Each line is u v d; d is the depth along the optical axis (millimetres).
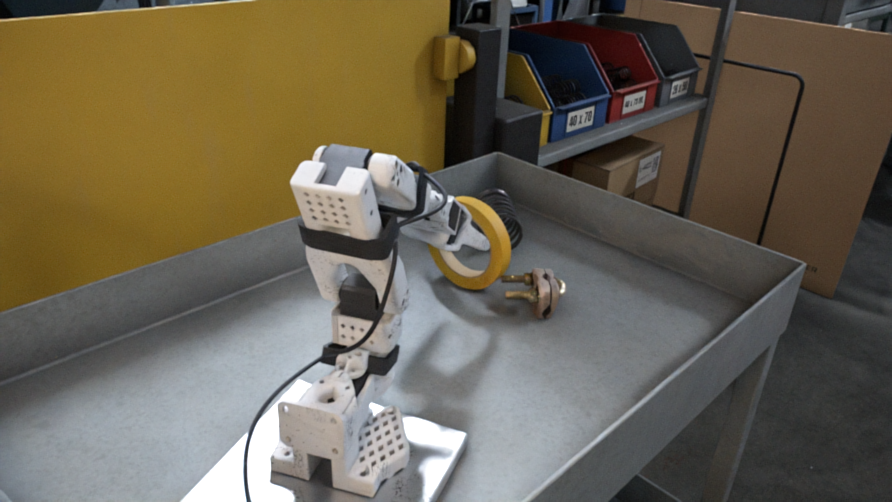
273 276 812
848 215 1901
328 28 862
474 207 761
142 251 790
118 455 558
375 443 540
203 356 678
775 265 779
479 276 792
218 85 785
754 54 1969
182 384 639
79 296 653
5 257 688
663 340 734
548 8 2953
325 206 450
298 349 694
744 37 1976
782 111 1954
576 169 1925
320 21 851
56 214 708
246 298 775
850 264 2197
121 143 730
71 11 2430
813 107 1894
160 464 551
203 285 747
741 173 2084
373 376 550
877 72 1765
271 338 709
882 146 1800
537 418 617
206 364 667
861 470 1395
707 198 2182
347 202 440
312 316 748
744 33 1973
